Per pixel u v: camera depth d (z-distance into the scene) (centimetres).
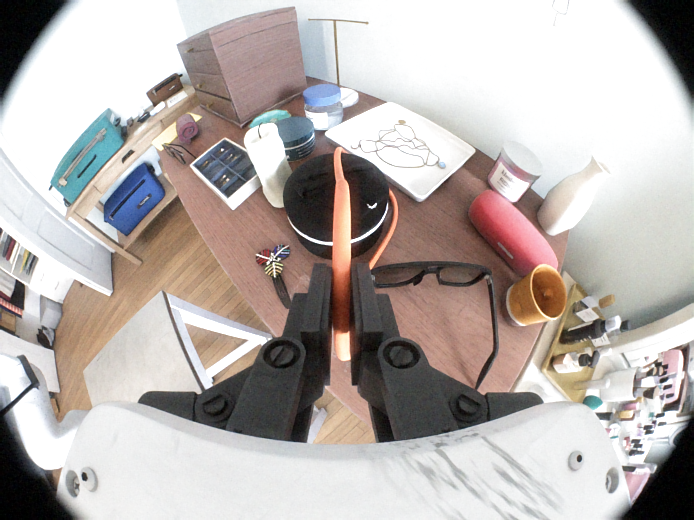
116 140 66.7
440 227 30.0
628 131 10.9
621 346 21.0
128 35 42.1
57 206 63.8
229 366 98.9
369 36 34.0
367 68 41.9
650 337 12.9
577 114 17.8
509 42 18.1
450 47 26.1
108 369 29.2
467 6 17.2
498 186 30.7
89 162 56.7
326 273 8.5
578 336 25.8
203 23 57.5
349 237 9.0
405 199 32.1
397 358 5.3
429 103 39.4
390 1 23.9
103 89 55.2
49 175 47.8
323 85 35.9
